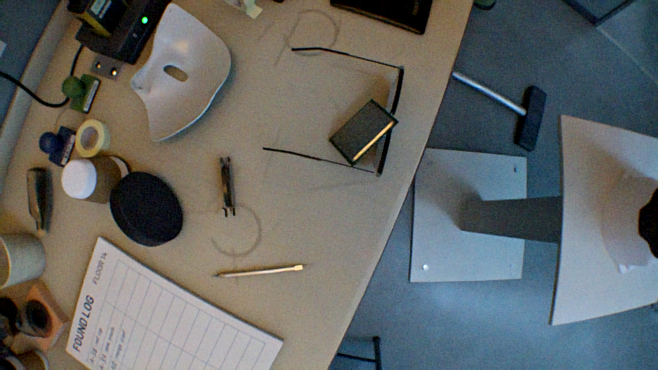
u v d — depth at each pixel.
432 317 1.218
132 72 0.477
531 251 1.231
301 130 0.475
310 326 0.464
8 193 0.467
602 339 1.216
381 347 1.212
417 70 0.480
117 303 0.448
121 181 0.388
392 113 0.438
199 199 0.470
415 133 0.476
